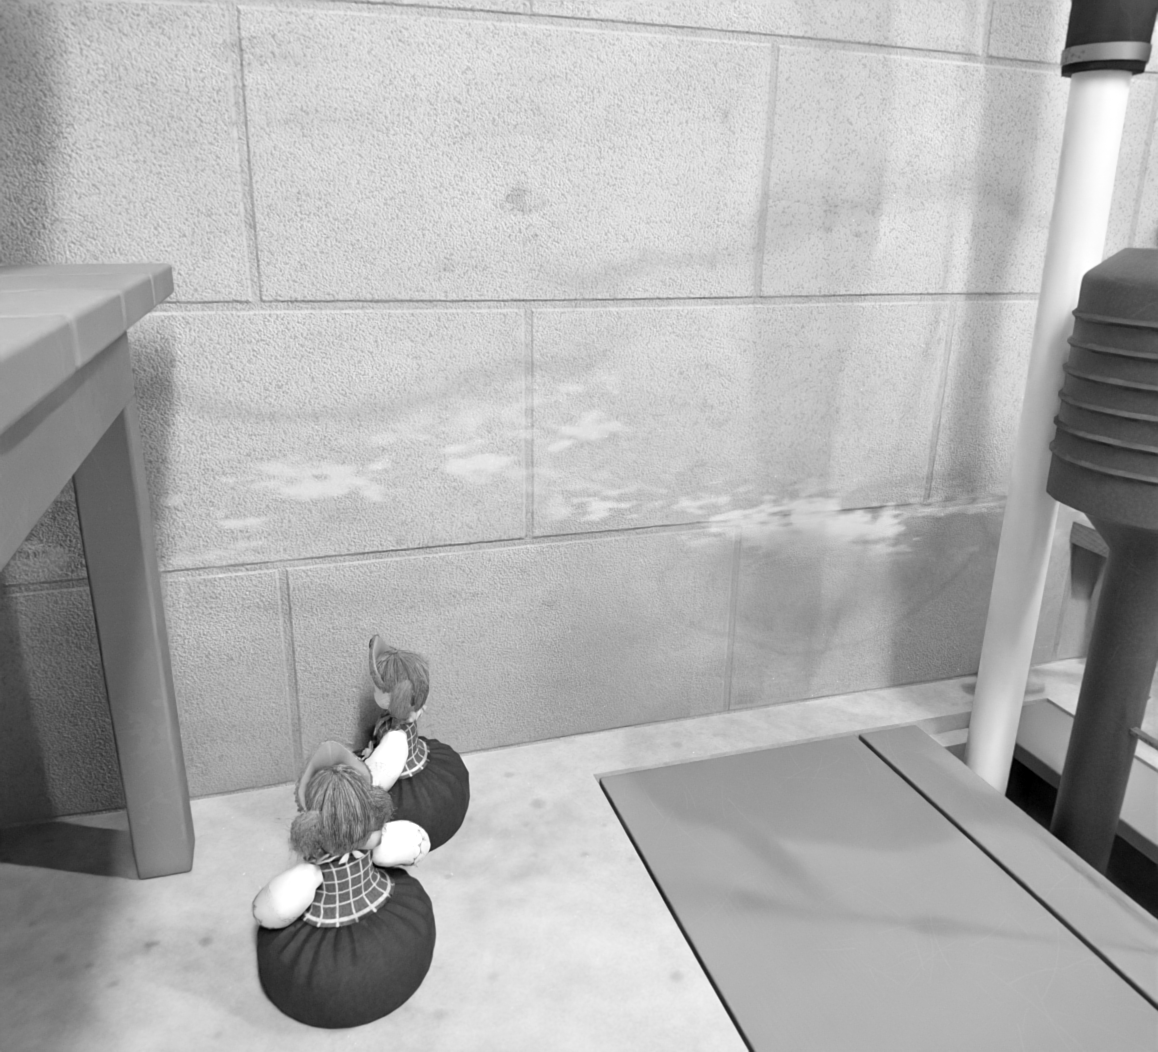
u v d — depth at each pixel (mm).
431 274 697
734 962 610
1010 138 813
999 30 778
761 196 759
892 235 806
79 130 601
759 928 640
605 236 729
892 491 890
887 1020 565
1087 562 998
